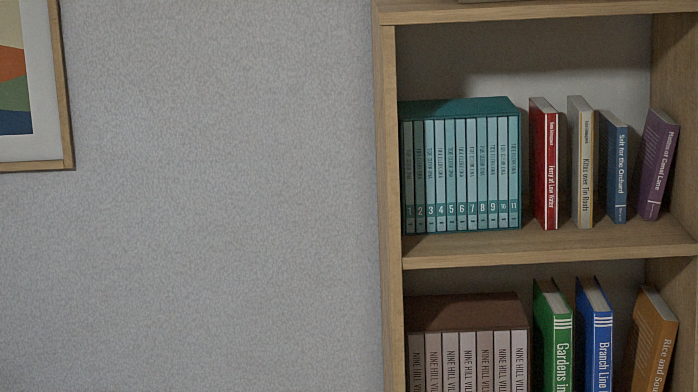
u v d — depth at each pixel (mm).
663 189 1964
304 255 2184
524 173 2139
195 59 2086
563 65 2091
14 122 2097
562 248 1876
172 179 2139
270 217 2163
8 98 2086
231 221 2163
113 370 2229
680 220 1963
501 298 2097
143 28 2069
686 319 1956
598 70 2096
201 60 2086
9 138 2104
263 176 2143
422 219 1954
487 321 2007
